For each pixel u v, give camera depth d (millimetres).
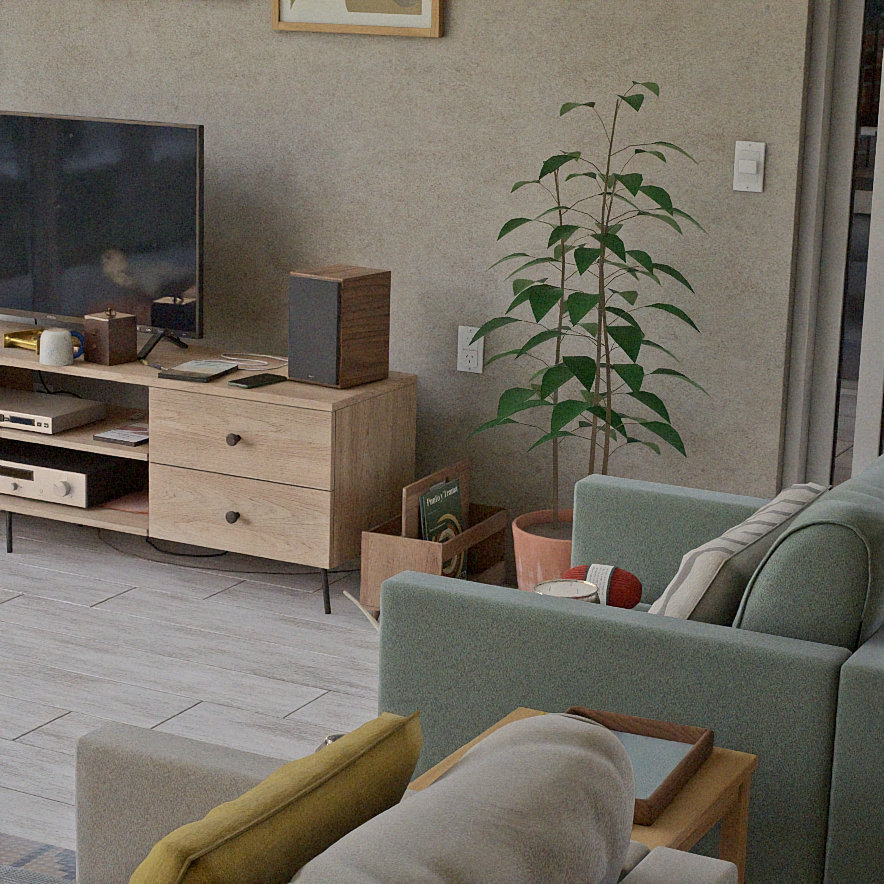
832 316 5075
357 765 2097
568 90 5169
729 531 3473
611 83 5113
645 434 5250
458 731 3277
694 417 5179
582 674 3154
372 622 4966
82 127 5524
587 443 5329
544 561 4949
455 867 1857
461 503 5348
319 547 5109
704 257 5087
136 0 5706
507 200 5303
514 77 5230
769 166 4968
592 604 3202
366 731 2158
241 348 5763
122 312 5579
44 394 5741
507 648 3207
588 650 3143
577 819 2043
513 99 5242
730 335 5095
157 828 2559
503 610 3201
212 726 4436
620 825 2127
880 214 4928
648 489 3914
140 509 5506
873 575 3033
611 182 5063
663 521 3890
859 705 2957
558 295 4827
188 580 5460
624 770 2159
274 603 5289
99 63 5802
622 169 4833
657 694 3103
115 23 5752
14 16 5906
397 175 5436
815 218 4983
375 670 4815
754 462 5129
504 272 5346
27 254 5689
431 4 5266
